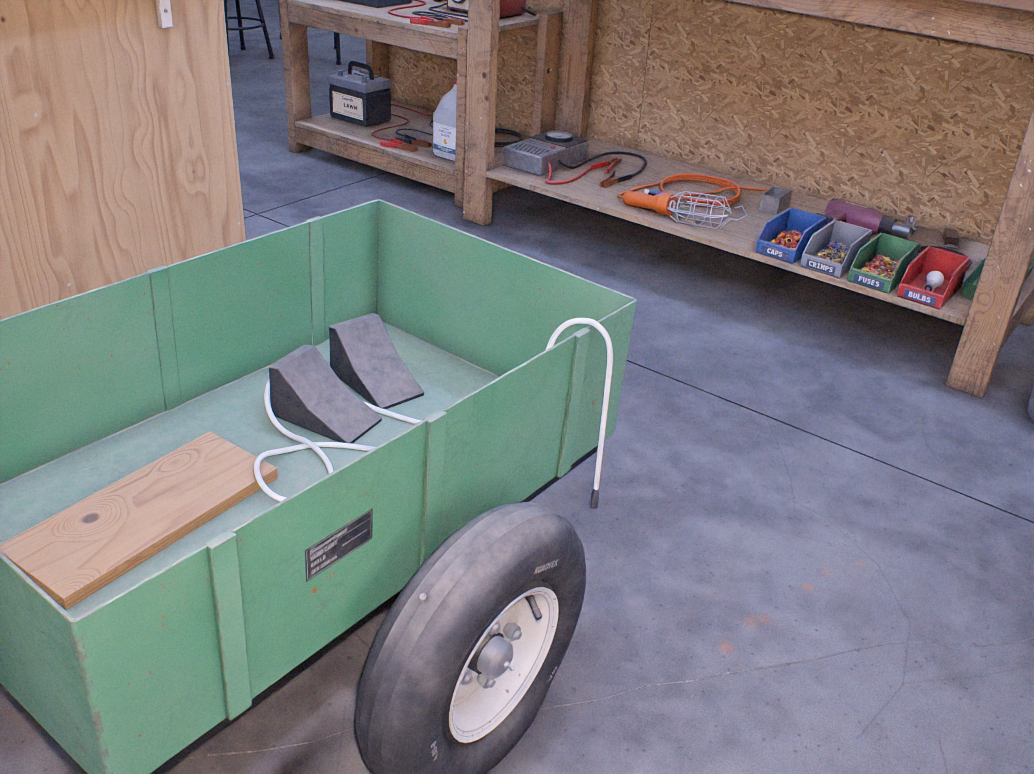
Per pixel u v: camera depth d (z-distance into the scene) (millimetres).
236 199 1980
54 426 1315
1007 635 1560
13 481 1289
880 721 1394
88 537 1181
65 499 1267
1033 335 2542
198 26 1765
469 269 1598
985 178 2569
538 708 1340
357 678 1416
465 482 1210
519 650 1317
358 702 1106
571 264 2779
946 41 2497
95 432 1375
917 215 2722
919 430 2097
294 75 3402
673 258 2859
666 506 1816
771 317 2547
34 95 1565
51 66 1571
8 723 1307
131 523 1211
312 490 967
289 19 3288
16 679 955
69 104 1620
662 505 1818
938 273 2298
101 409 1369
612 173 2905
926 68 2554
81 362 1312
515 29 3283
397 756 1094
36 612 828
